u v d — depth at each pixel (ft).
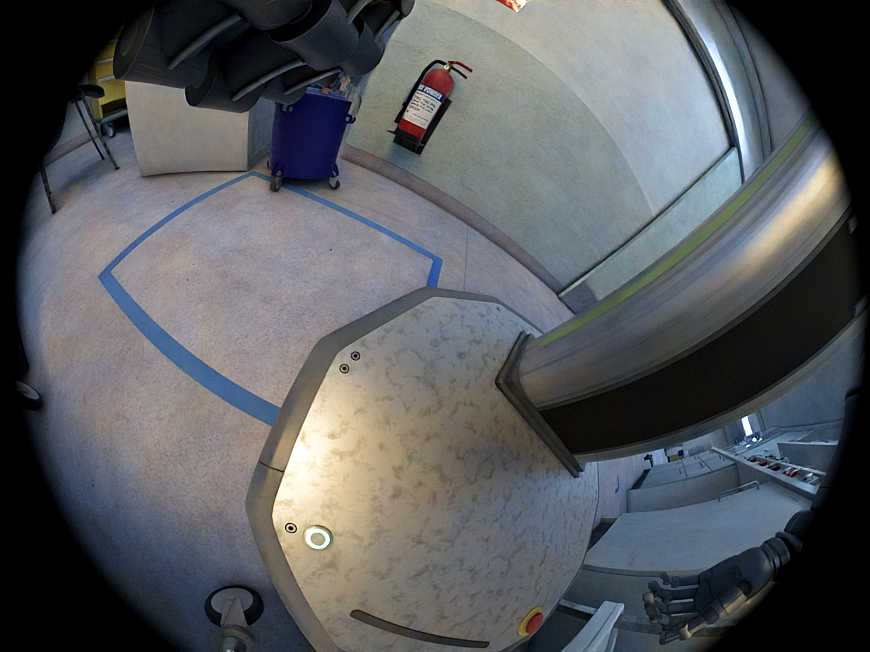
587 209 3.015
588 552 0.763
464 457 0.499
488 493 0.456
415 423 0.491
